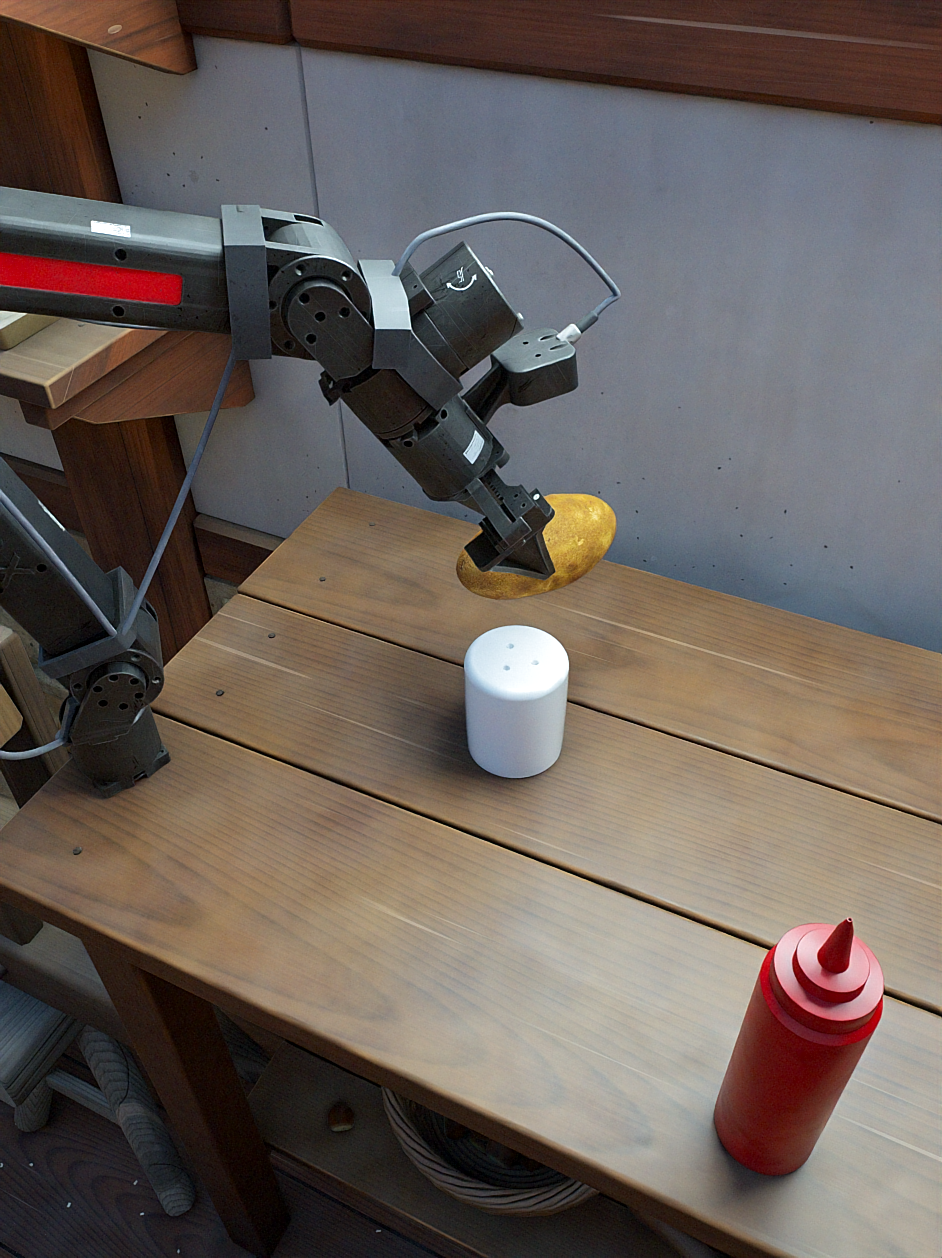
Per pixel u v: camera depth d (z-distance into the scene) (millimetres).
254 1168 1117
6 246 505
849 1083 599
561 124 793
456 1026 627
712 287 821
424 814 747
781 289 798
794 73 691
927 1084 598
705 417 895
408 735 798
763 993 478
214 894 696
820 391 836
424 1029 626
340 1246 1257
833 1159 569
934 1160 568
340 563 953
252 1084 1402
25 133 991
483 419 668
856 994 456
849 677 839
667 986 644
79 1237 1267
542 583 740
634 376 900
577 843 723
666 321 856
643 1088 598
